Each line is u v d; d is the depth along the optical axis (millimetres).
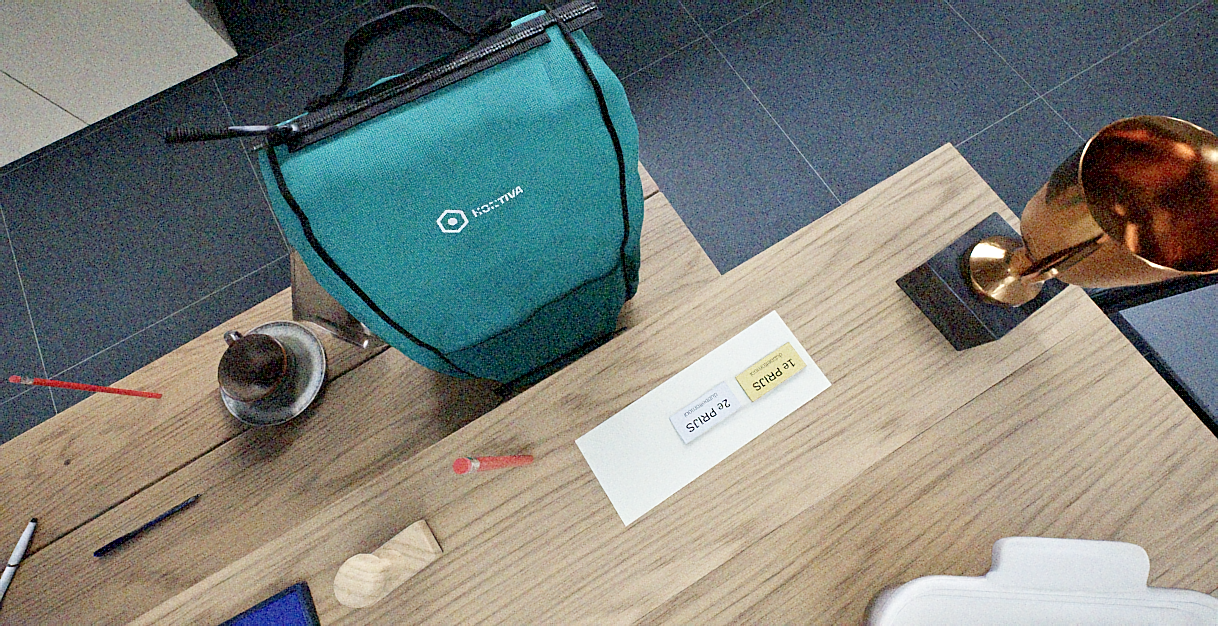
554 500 414
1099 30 1396
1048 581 324
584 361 444
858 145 1327
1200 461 405
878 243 463
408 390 743
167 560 692
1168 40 1380
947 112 1344
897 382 430
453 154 361
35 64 1161
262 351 749
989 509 401
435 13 369
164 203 1351
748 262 463
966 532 397
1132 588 326
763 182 1308
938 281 406
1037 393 423
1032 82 1359
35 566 696
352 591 329
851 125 1343
